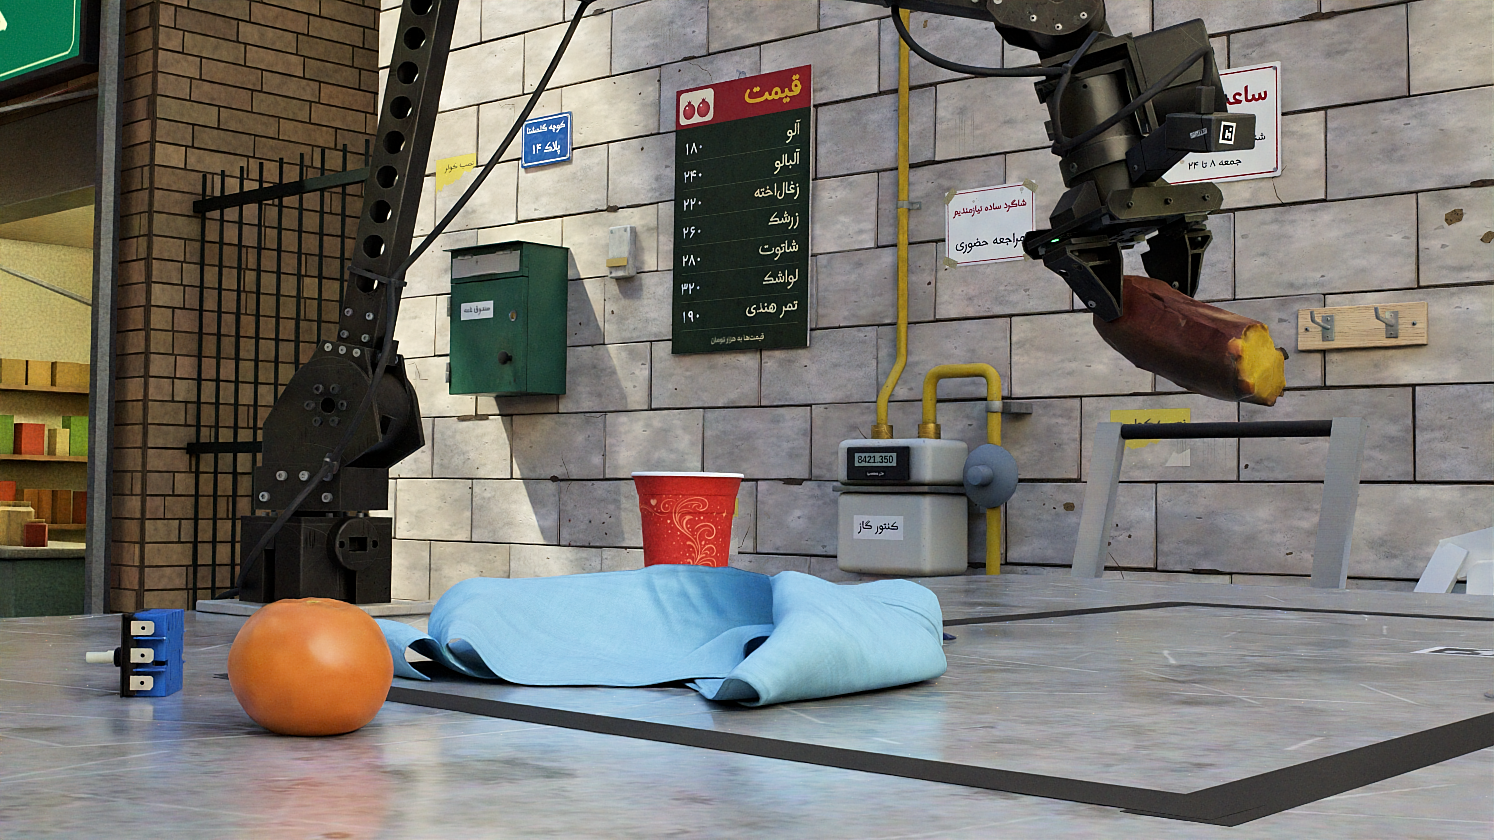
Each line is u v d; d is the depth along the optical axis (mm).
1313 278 3012
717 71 3970
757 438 3849
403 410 1381
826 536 3710
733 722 744
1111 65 1221
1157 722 757
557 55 1374
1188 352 1167
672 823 514
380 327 1357
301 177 5330
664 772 608
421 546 4622
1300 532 3009
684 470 3992
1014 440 3405
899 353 3556
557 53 1375
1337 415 2974
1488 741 701
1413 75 2905
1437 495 2853
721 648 896
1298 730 734
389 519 1375
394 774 596
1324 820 527
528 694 838
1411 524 2880
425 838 487
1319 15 3016
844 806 545
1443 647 1154
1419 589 2626
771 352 3832
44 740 661
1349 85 2979
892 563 3384
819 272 3746
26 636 1117
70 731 687
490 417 4453
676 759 638
